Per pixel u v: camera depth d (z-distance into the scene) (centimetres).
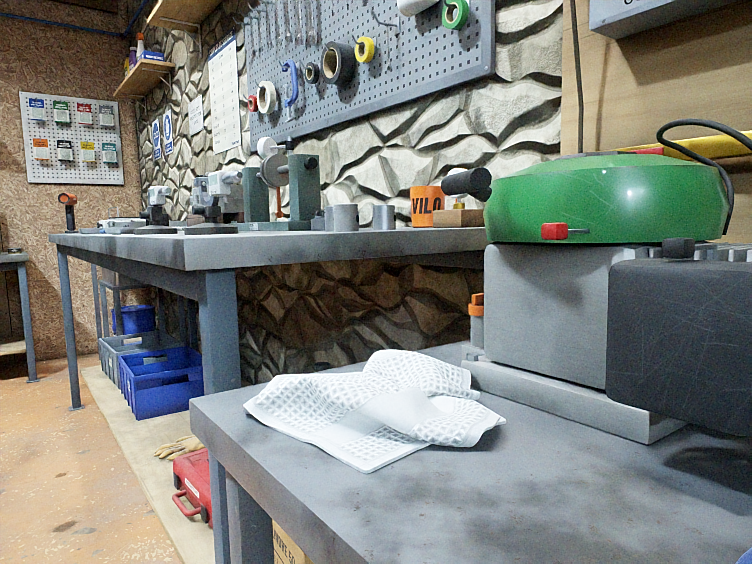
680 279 34.0
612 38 84.5
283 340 206.9
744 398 31.7
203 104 260.6
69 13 357.4
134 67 297.1
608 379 39.0
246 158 221.6
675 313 34.4
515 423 48.5
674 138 78.1
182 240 61.3
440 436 42.9
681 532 31.2
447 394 52.6
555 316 50.2
